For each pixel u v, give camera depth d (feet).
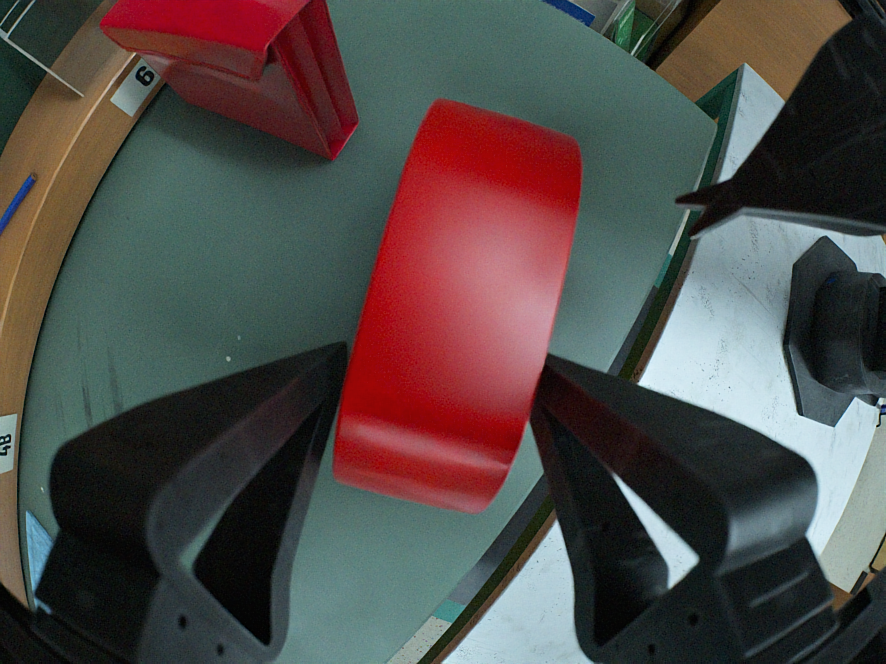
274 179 0.608
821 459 1.020
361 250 0.617
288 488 0.236
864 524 4.016
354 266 0.617
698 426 0.170
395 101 0.619
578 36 0.639
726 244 0.982
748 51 2.050
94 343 0.586
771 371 0.994
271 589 0.188
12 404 0.503
